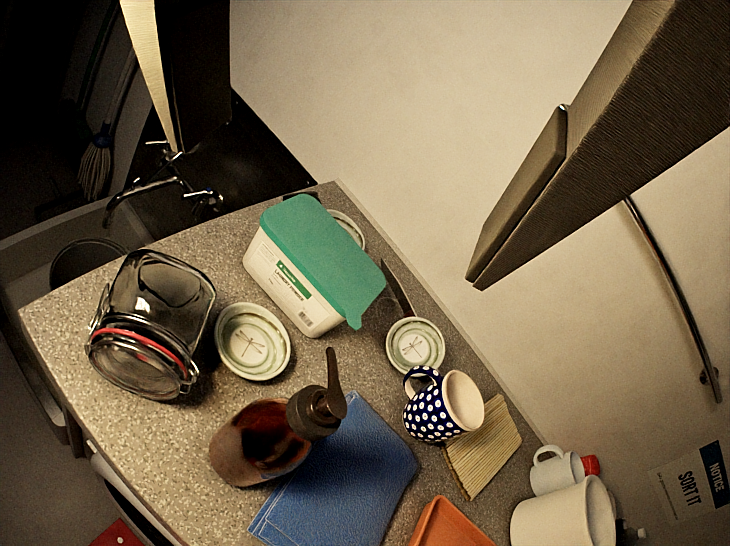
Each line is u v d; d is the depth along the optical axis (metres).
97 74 0.903
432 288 0.766
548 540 0.508
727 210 0.427
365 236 0.706
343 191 0.735
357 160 0.705
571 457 0.692
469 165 0.619
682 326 0.554
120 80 0.770
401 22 0.533
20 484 0.681
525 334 0.718
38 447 0.774
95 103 0.970
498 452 0.648
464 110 0.574
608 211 0.543
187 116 0.064
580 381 0.705
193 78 0.058
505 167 0.592
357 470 0.421
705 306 0.515
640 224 0.467
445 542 0.473
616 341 0.634
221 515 0.314
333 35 0.591
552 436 0.794
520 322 0.712
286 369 0.451
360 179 0.722
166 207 1.014
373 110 0.641
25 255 0.827
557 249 0.616
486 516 0.557
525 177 0.053
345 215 0.652
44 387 0.693
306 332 0.488
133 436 0.294
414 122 0.622
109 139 0.930
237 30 0.655
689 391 0.592
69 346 0.283
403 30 0.540
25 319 0.257
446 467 0.552
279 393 0.428
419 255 0.744
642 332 0.600
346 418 0.442
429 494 0.503
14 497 0.648
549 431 0.792
